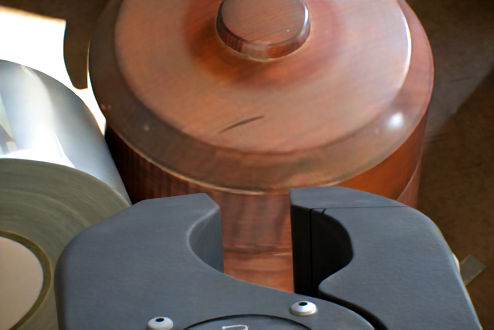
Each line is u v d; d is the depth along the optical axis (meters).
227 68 0.444
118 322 0.209
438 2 0.609
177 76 0.443
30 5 0.598
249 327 0.205
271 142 0.430
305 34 0.449
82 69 0.576
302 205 0.266
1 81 0.403
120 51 0.452
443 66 0.585
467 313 0.206
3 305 0.453
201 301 0.215
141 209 0.277
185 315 0.211
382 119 0.441
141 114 0.439
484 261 0.521
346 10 0.464
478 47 0.593
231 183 0.430
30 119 0.398
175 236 0.245
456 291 0.213
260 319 0.208
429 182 0.544
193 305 0.214
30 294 0.444
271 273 0.464
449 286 0.215
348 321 0.205
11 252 0.457
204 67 0.444
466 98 0.574
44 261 0.426
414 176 0.484
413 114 0.451
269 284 0.468
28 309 0.444
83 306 0.216
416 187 0.496
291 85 0.441
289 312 0.209
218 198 0.434
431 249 0.230
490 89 0.577
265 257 0.457
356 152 0.436
